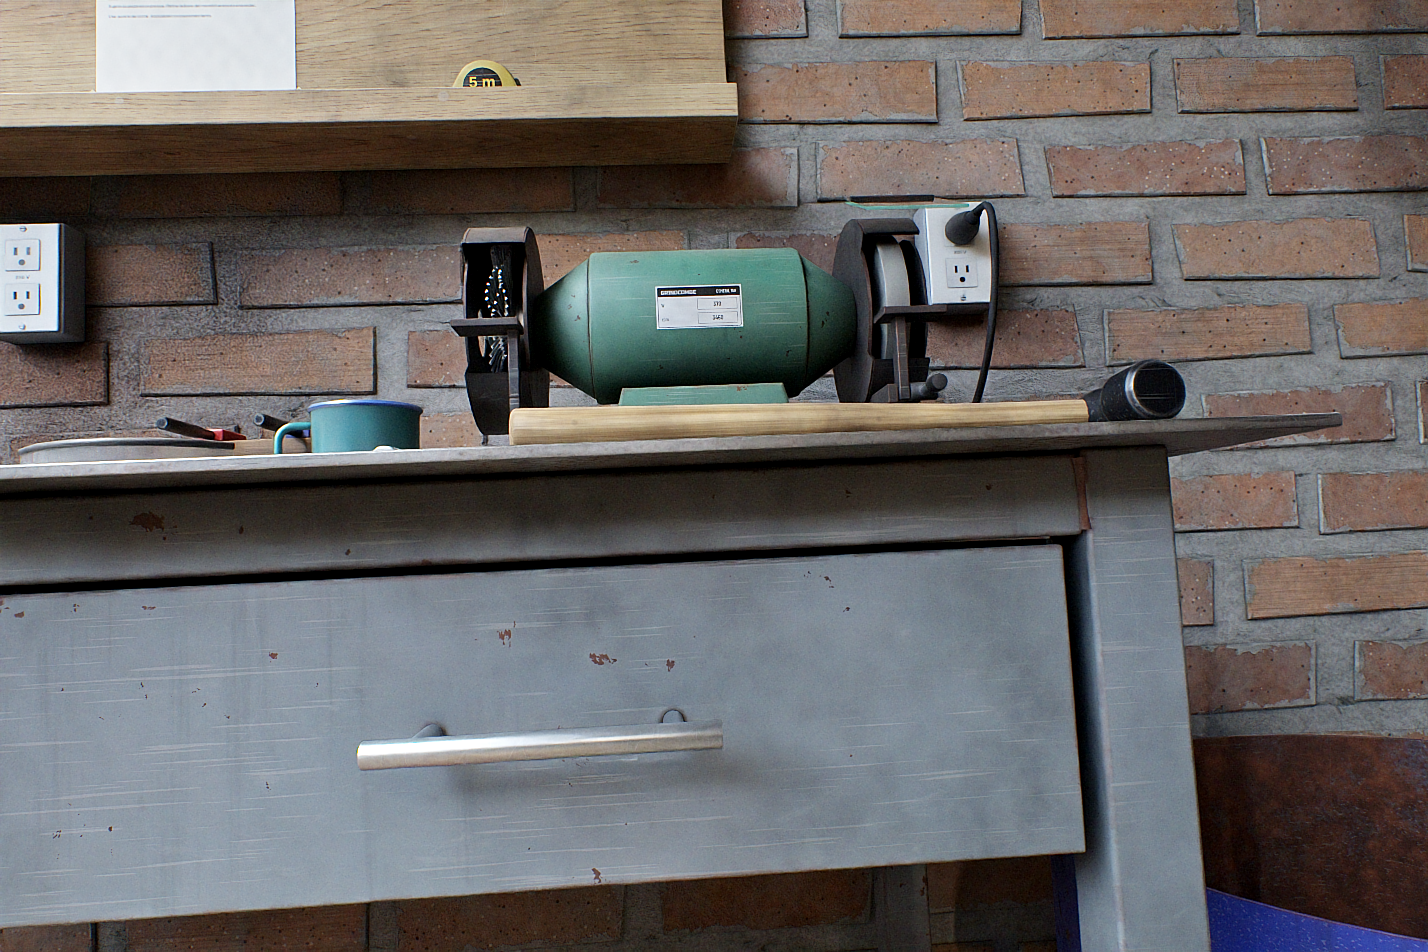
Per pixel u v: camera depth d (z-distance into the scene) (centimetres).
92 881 40.2
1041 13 109.1
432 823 41.3
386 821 41.2
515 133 93.8
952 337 105.0
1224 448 106.0
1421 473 107.2
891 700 43.0
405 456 37.6
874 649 43.1
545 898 97.5
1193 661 103.7
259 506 42.1
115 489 42.7
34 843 40.2
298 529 42.2
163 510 41.9
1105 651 43.8
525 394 73.1
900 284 74.2
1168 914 42.9
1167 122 109.2
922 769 42.8
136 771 40.7
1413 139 110.6
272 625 41.5
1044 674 43.5
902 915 88.7
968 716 43.1
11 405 98.3
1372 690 104.7
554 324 75.5
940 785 42.8
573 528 42.9
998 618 43.6
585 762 41.9
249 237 101.6
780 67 106.4
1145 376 44.1
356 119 89.8
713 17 103.3
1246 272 107.8
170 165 97.4
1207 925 43.0
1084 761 45.5
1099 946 44.8
